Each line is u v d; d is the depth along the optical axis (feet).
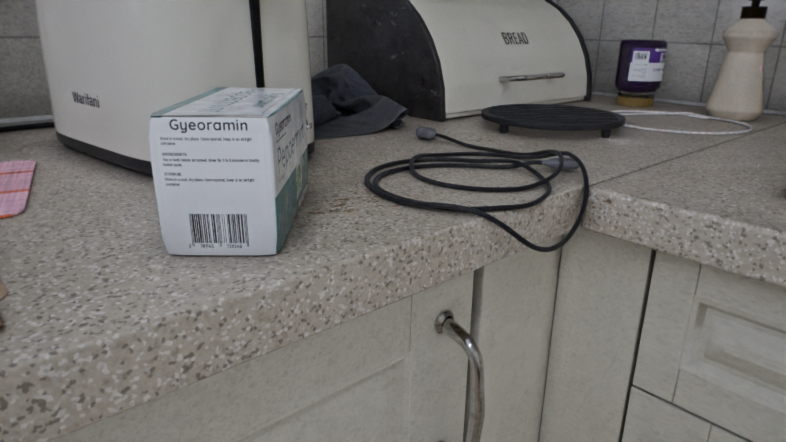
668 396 1.612
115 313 0.822
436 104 2.465
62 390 0.737
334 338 1.225
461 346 1.415
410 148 1.943
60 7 1.580
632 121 2.581
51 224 1.171
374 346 1.319
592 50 3.534
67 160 1.698
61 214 1.231
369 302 1.081
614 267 1.661
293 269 0.978
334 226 1.187
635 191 1.479
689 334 1.533
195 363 0.860
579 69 3.158
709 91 3.083
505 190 1.445
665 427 1.640
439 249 1.181
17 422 0.710
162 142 0.951
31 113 2.329
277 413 1.171
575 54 3.141
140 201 1.328
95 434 0.919
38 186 1.432
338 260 1.018
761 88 2.604
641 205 1.415
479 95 2.621
